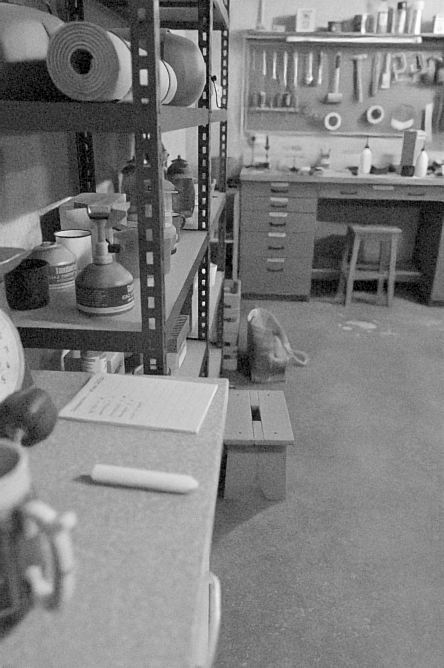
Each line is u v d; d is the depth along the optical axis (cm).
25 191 139.7
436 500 201.3
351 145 423.2
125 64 87.5
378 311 393.6
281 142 425.4
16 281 102.3
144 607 51.3
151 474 66.6
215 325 290.6
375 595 161.1
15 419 71.4
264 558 173.4
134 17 78.0
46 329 96.8
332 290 438.5
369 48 396.3
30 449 74.6
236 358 299.1
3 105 83.5
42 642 47.8
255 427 193.6
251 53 402.0
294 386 282.9
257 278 402.5
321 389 280.4
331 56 399.6
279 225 382.9
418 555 176.0
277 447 191.4
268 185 377.8
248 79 408.4
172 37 140.8
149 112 82.5
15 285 102.7
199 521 62.1
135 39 79.0
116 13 206.3
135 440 77.1
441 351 328.8
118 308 102.8
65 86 85.4
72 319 100.9
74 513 63.0
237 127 423.4
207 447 75.8
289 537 182.2
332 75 404.1
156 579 54.4
